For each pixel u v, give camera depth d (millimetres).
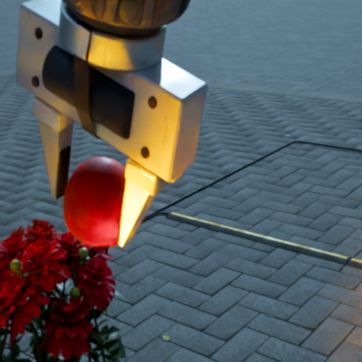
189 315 2346
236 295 2468
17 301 1103
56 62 417
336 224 3063
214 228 3073
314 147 4299
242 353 2106
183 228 3114
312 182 3643
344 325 2233
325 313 2312
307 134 4624
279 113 5276
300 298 2421
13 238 1197
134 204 438
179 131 393
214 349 2135
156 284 2583
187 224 3159
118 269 2729
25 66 445
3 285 1154
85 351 1123
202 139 4639
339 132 4626
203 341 2182
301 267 2659
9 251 1178
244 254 2807
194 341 2184
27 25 433
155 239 3004
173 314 2358
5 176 4041
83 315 1122
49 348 1117
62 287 1353
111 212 457
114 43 385
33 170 4128
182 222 3194
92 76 408
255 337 2190
